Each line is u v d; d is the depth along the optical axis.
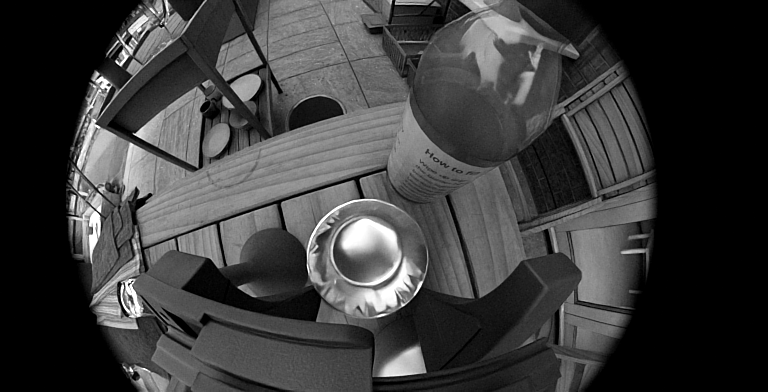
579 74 0.401
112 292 0.119
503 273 0.190
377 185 0.214
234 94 0.446
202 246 0.198
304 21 1.314
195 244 0.198
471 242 0.199
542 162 0.838
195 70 0.315
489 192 0.211
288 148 0.223
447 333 0.067
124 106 0.240
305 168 0.217
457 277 0.192
